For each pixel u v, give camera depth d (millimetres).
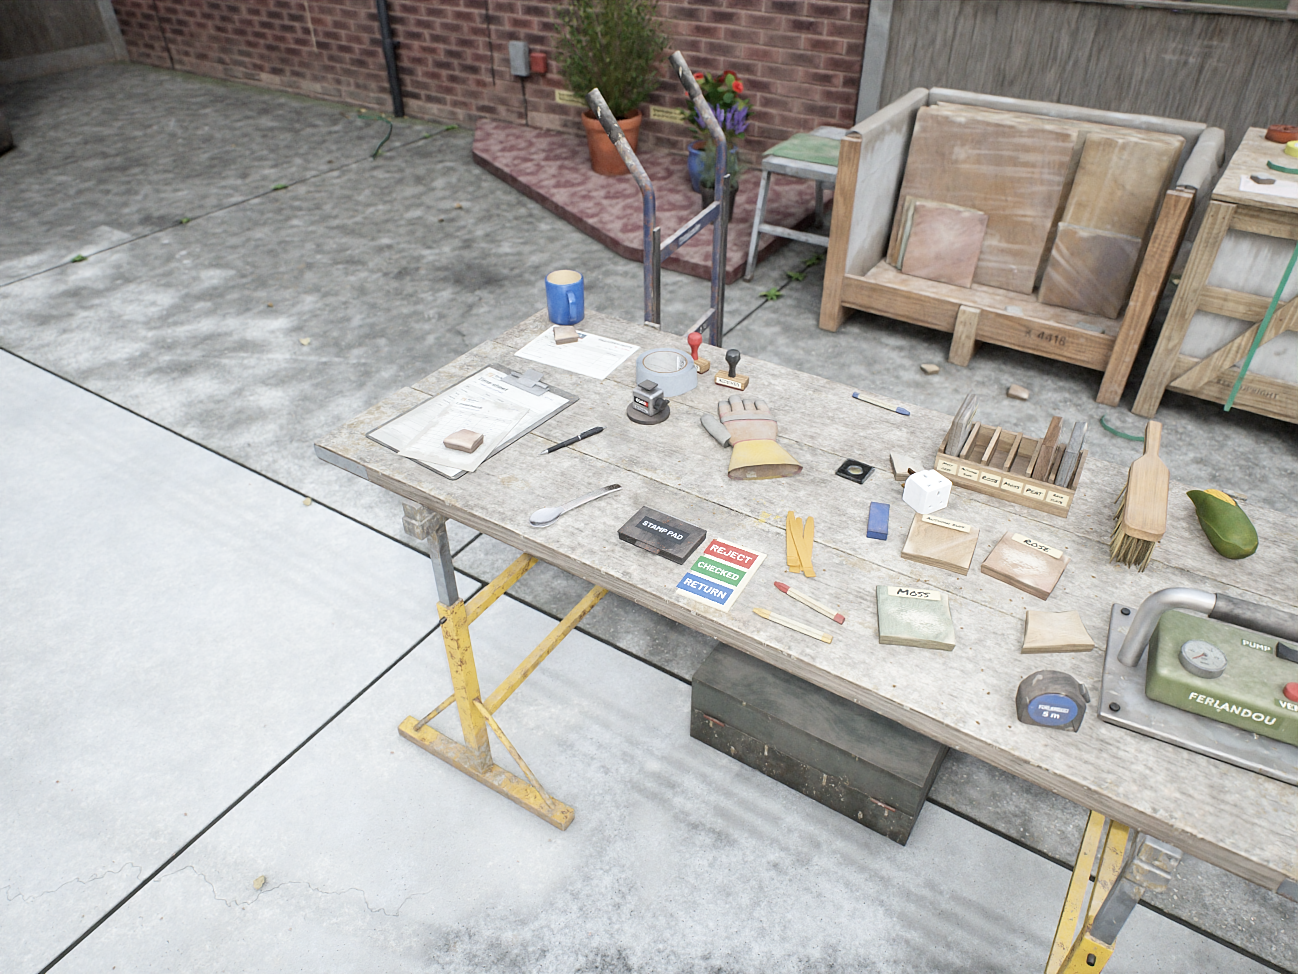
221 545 2544
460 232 4418
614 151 4771
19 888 1736
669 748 1989
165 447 2937
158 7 6978
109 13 7279
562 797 1892
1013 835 1818
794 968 1611
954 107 3549
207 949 1642
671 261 4013
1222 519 1310
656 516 1377
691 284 3926
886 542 1353
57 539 2568
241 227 4481
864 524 1387
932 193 3584
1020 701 1068
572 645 2235
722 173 2265
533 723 2045
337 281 3964
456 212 4637
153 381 3276
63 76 7044
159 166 5254
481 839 1815
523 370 1771
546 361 1795
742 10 4530
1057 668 1154
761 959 1624
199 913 1696
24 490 2753
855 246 3482
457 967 1615
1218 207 2633
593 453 1542
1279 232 2603
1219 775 1026
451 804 1879
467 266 4089
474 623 2297
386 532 2588
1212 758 1041
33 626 2294
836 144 3869
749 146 4883
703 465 1513
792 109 4650
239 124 5950
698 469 1504
